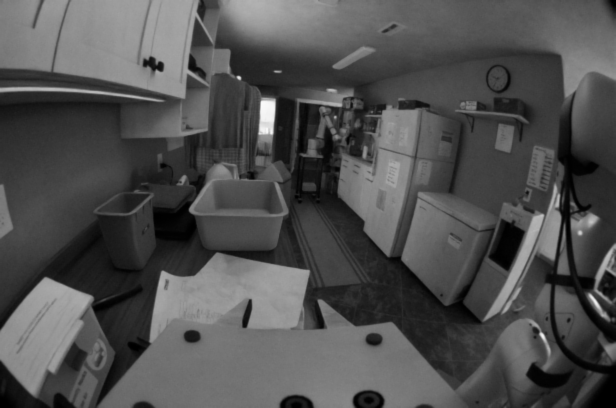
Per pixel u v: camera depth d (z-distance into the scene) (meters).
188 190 0.795
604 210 0.077
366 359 0.056
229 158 1.609
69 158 0.461
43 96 0.241
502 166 1.589
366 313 1.617
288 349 0.062
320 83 5.120
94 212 0.387
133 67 0.380
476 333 1.244
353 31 1.923
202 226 0.588
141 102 0.766
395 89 3.403
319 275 2.088
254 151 1.640
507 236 1.326
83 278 0.369
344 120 6.703
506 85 1.385
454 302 1.601
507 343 0.200
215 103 1.381
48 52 0.122
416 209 2.152
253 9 1.580
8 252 0.180
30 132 0.267
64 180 0.442
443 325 1.409
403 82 3.163
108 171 0.712
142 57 0.408
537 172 1.185
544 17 0.496
